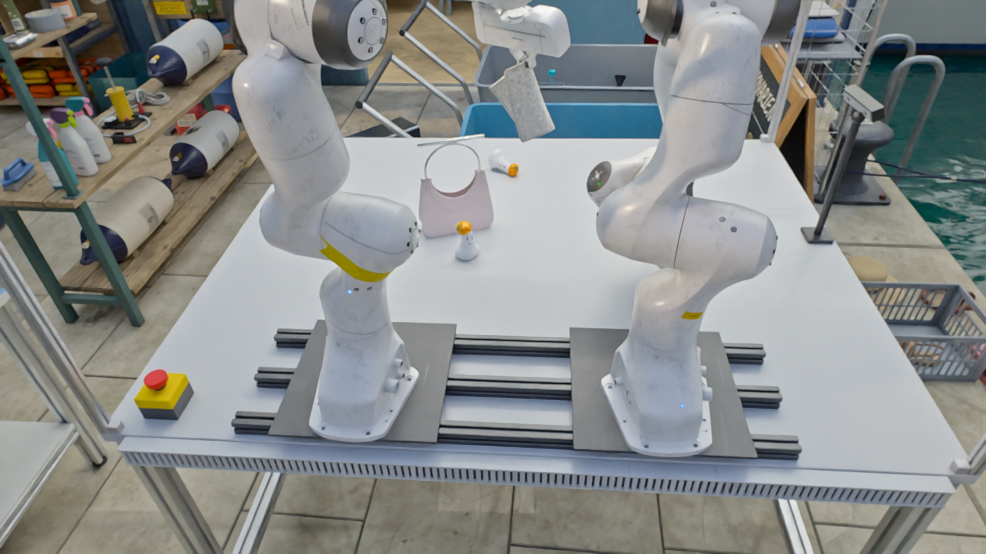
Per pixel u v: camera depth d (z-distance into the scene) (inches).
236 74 29.03
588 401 43.62
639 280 56.18
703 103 31.95
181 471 82.38
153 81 125.70
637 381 40.58
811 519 74.45
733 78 31.31
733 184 68.75
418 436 41.77
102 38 177.07
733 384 44.38
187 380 46.37
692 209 34.73
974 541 71.29
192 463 43.94
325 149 31.58
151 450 43.51
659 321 38.31
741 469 40.71
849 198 127.46
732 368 47.49
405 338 49.25
